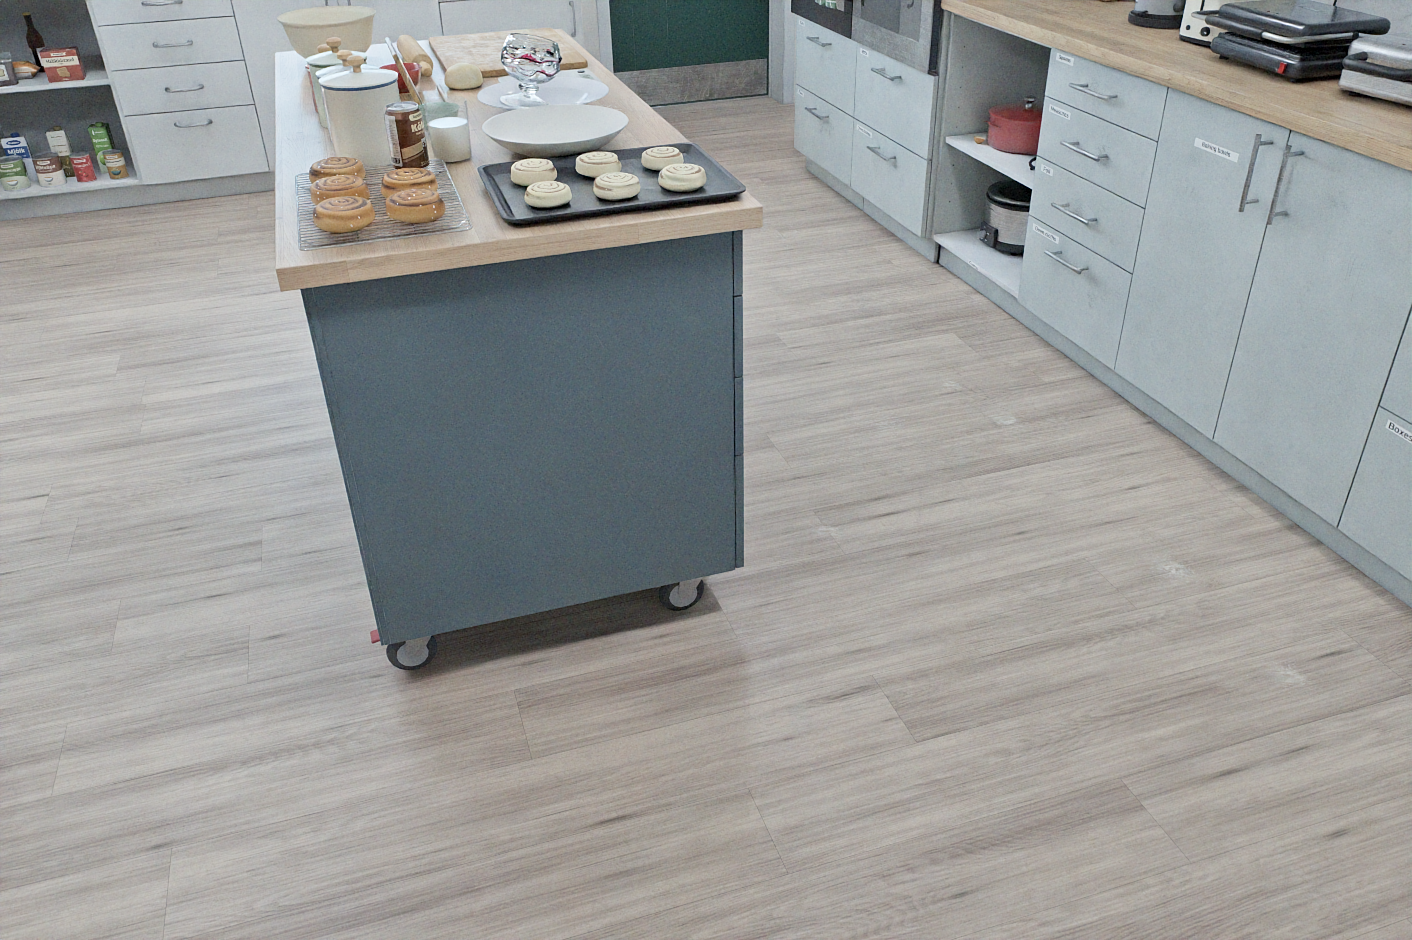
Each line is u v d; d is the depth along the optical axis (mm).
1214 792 1954
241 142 4710
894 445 2968
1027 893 1788
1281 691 2160
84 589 2511
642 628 2358
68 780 2032
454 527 2047
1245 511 2676
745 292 3850
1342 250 2287
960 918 1751
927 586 2458
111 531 2703
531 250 1798
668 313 1964
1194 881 1800
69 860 1881
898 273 3965
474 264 1780
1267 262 2483
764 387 3260
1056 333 3415
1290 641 2281
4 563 2601
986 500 2738
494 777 2017
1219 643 2281
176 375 3404
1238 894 1778
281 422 3142
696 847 1877
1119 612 2370
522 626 2371
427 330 1843
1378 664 2219
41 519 2754
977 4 3393
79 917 1786
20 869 1867
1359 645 2267
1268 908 1755
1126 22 3117
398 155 1984
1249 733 2069
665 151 2033
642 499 2146
